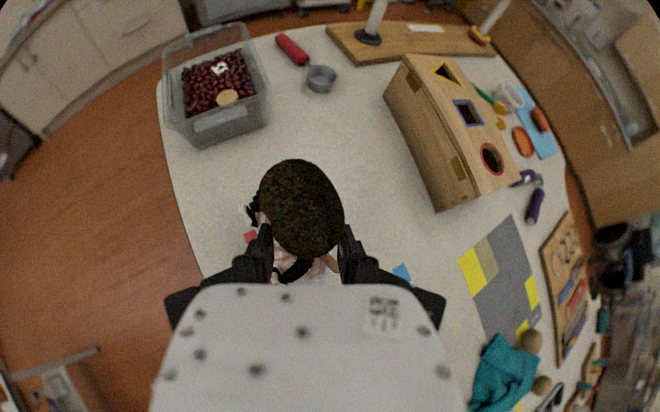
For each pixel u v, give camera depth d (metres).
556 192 0.387
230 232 0.260
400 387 0.050
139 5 0.624
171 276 0.886
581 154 1.331
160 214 0.933
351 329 0.070
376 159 0.311
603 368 1.212
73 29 0.409
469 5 1.599
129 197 0.917
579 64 0.907
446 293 0.286
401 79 0.278
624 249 0.958
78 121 0.920
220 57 0.283
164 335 0.818
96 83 0.893
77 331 0.685
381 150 0.315
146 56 1.024
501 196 0.340
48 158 0.819
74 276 0.755
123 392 0.674
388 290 0.094
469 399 0.255
